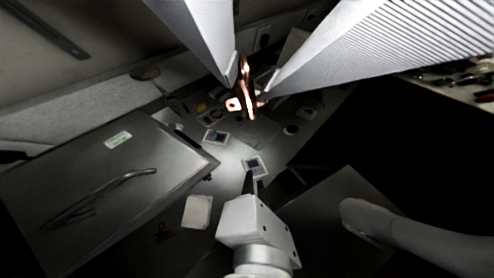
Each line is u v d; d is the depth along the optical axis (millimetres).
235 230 123
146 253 251
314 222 411
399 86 646
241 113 440
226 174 336
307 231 398
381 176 1199
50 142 250
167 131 170
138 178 133
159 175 136
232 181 328
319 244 384
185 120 411
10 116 187
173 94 406
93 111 259
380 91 714
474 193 886
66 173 131
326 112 468
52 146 252
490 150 845
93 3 179
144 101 323
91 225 112
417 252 259
